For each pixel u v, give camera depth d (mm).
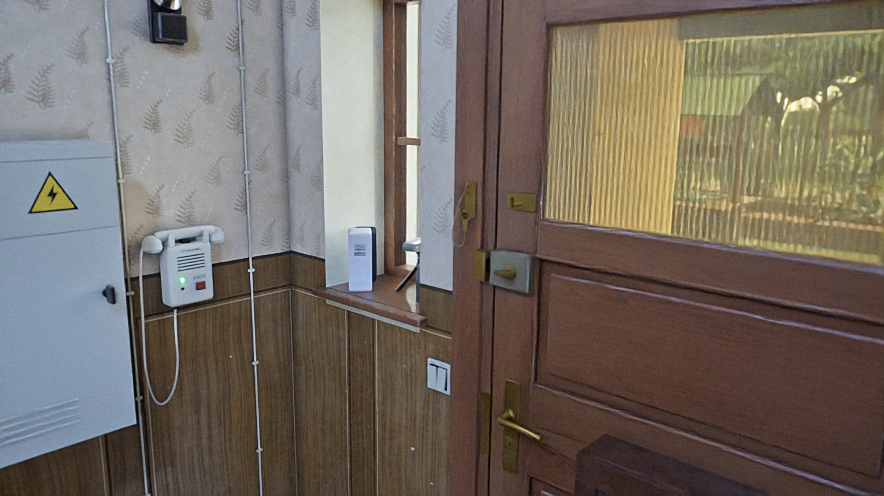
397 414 1962
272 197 2124
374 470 2071
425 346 1843
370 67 2106
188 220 1930
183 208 1914
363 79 2093
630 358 1438
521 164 1547
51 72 1620
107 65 1710
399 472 1993
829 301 1161
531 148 1523
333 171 2059
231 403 2124
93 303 1601
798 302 1194
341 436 2161
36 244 1492
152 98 1805
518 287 1567
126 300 1833
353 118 2086
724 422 1320
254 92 2024
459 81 1603
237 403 2140
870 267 1117
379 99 2152
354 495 2159
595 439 1519
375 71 2123
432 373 1813
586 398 1532
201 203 1952
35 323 1514
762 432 1274
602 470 1376
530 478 1671
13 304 1476
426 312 1822
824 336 1179
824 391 1191
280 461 2300
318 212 2076
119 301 1645
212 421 2083
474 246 1655
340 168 2077
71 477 1794
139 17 1750
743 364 1280
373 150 2165
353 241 2016
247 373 2151
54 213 1510
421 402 1886
